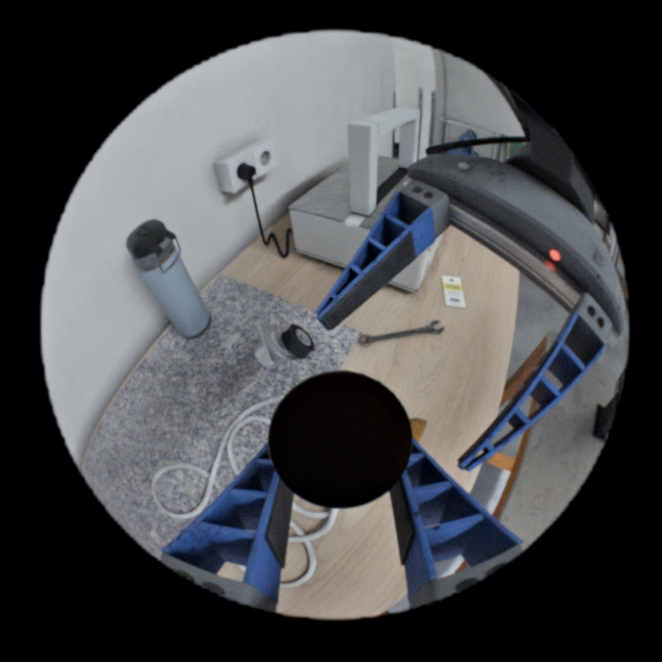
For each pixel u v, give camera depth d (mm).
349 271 115
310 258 673
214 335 547
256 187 667
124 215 375
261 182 674
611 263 64
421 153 2244
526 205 87
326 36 460
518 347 1513
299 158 759
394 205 121
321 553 308
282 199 784
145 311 510
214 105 411
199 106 381
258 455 74
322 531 317
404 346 516
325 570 288
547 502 272
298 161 762
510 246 100
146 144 332
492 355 492
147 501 333
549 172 82
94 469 341
